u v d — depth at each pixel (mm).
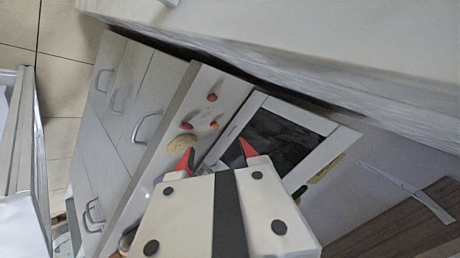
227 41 132
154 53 408
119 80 557
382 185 550
